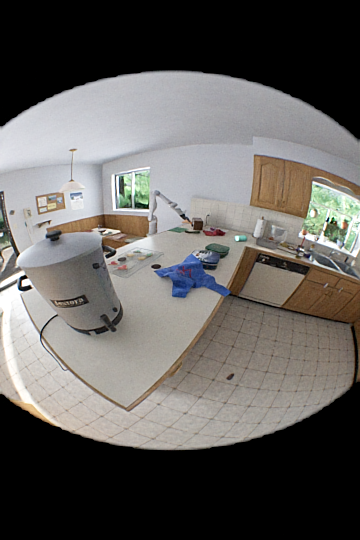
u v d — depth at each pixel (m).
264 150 0.828
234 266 0.921
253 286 1.487
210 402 0.504
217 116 0.503
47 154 0.886
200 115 0.524
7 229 1.300
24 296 0.516
